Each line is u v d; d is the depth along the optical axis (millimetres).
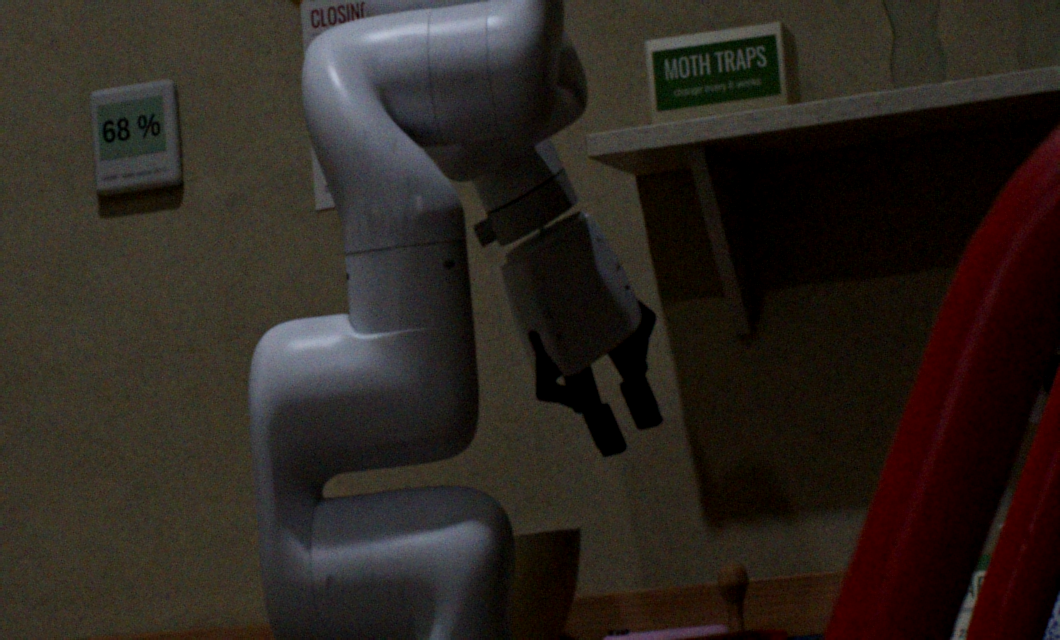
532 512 2805
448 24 1918
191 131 2966
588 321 2352
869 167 2709
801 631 2682
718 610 2713
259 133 2939
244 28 2953
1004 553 887
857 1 2724
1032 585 881
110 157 2975
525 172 2336
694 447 2751
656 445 2765
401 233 1858
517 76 1894
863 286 2703
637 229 2788
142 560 2952
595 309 2357
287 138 2927
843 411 2701
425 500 1870
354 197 1874
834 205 2718
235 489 2920
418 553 1848
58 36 3030
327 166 1893
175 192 2968
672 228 2775
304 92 1922
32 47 3040
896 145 2701
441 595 1841
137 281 2977
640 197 2789
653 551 2758
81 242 3003
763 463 2725
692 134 2571
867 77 2715
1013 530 887
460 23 1915
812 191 2727
